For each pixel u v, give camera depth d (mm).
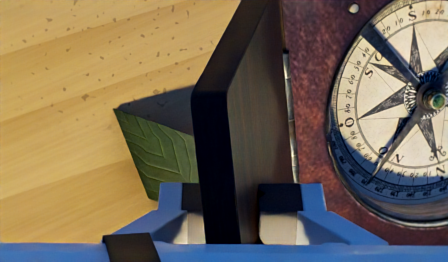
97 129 561
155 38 567
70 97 556
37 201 554
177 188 288
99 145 561
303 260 238
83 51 557
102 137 561
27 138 551
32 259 238
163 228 270
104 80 561
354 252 242
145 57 566
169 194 285
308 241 276
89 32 558
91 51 559
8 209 550
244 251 242
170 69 570
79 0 556
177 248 243
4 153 549
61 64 555
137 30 564
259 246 245
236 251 242
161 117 569
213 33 575
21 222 552
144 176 550
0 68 547
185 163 558
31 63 551
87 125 559
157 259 230
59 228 557
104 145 562
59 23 554
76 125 558
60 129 556
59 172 556
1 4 546
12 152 550
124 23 563
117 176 564
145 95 567
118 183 564
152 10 566
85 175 560
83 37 557
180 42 571
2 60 547
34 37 551
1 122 548
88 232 561
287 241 281
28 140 552
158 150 558
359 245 246
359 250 243
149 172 551
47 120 554
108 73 561
